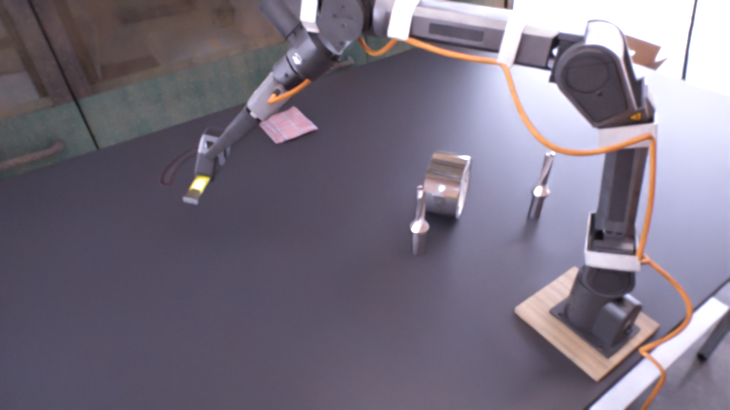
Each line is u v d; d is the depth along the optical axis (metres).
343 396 0.652
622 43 0.499
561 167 1.040
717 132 1.125
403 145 1.128
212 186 1.029
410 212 0.942
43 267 0.860
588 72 0.476
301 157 1.104
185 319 0.760
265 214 0.952
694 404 1.474
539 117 1.207
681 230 0.879
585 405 0.632
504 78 1.383
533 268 0.819
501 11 0.525
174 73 1.319
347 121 1.224
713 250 0.838
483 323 0.736
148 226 0.935
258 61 1.434
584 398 0.640
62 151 1.256
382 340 0.718
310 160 1.093
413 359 0.692
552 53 0.539
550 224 0.902
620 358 0.671
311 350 0.709
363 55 1.632
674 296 0.764
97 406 0.654
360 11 0.544
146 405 0.653
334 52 0.618
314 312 0.762
